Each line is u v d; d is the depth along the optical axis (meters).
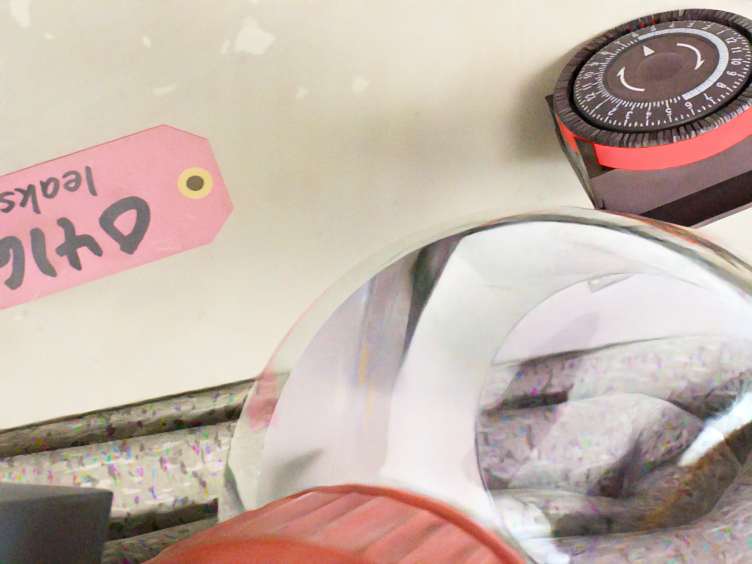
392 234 0.481
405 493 0.099
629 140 0.406
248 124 0.452
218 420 0.488
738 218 0.503
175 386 0.495
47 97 0.436
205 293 0.479
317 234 0.476
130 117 0.444
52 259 0.462
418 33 0.448
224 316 0.485
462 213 0.482
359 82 0.452
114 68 0.435
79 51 0.431
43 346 0.478
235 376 0.498
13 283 0.463
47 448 0.483
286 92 0.449
